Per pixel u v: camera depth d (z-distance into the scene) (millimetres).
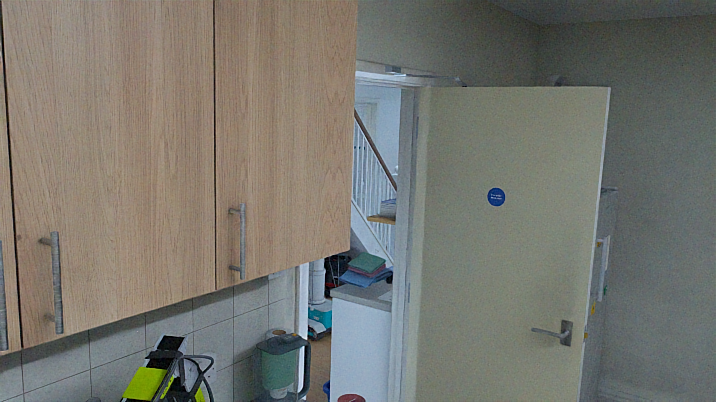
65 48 907
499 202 2321
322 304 4744
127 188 1026
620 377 3624
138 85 1020
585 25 3518
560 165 2155
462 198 2423
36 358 1244
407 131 2598
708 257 3269
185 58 1095
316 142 1451
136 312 1072
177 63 1082
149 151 1054
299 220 1432
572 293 2178
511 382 2373
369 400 3017
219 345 1687
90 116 954
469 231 2419
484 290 2405
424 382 2643
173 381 1159
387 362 2921
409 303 2649
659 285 3434
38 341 926
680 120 3276
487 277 2390
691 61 3213
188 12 1089
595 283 3074
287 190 1382
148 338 1478
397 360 2770
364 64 2108
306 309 1996
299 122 1389
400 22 2307
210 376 1626
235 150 1228
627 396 3600
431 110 2471
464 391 2517
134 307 1067
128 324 1424
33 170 888
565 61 3610
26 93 867
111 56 972
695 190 3270
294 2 1325
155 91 1050
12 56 845
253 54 1239
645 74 3355
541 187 2209
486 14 2985
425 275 2578
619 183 3503
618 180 3504
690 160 3269
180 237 1136
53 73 896
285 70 1327
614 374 3644
